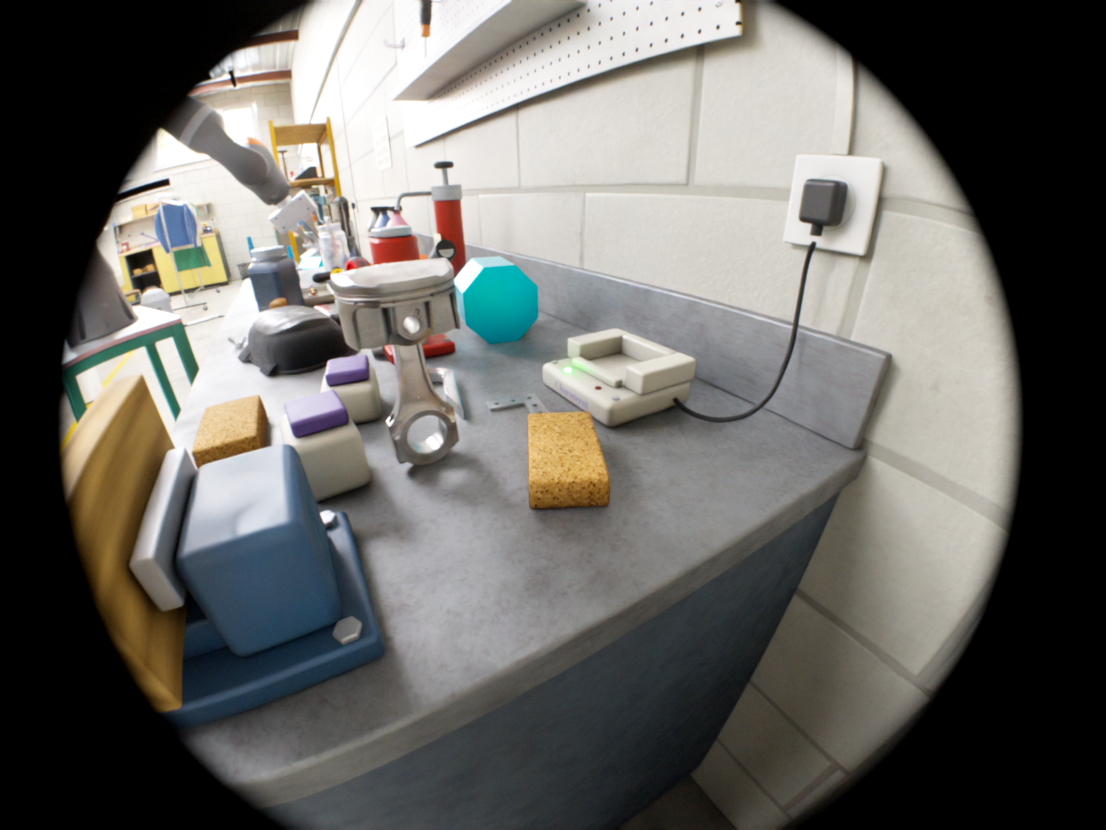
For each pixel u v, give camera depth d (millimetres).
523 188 823
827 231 359
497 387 531
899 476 368
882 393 366
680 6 386
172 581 157
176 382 2939
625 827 763
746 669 557
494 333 673
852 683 454
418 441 420
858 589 430
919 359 330
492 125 854
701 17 373
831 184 323
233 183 6523
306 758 173
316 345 595
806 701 524
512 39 641
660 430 430
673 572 271
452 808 288
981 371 285
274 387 549
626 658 311
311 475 322
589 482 315
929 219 290
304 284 1226
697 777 820
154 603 153
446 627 239
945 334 305
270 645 197
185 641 186
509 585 265
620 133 559
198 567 163
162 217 4365
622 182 585
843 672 464
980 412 292
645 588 261
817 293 397
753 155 408
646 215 565
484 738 257
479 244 1079
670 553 286
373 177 1981
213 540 170
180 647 169
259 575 179
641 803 672
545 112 687
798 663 525
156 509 172
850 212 336
